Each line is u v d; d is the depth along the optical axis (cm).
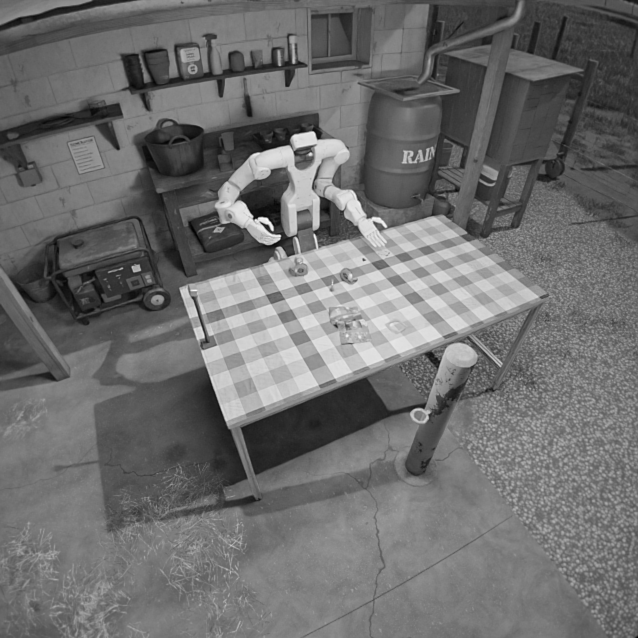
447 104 344.2
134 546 179.6
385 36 312.7
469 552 175.1
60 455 213.9
